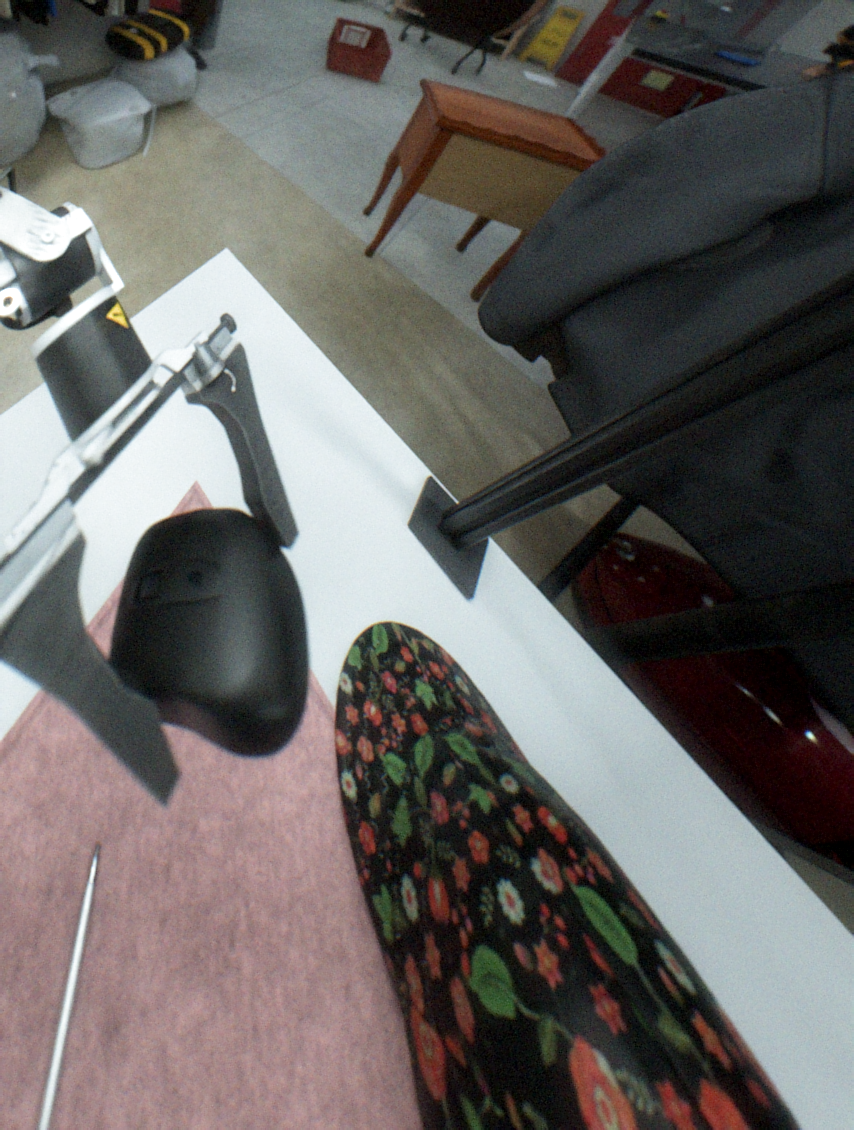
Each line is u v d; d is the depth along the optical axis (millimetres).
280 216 1613
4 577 159
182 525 206
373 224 1641
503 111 1255
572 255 521
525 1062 183
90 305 222
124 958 228
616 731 315
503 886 215
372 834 258
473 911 215
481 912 213
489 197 1203
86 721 142
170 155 1854
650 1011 182
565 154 1062
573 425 534
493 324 621
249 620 166
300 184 1797
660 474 454
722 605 380
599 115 2862
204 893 245
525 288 573
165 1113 201
